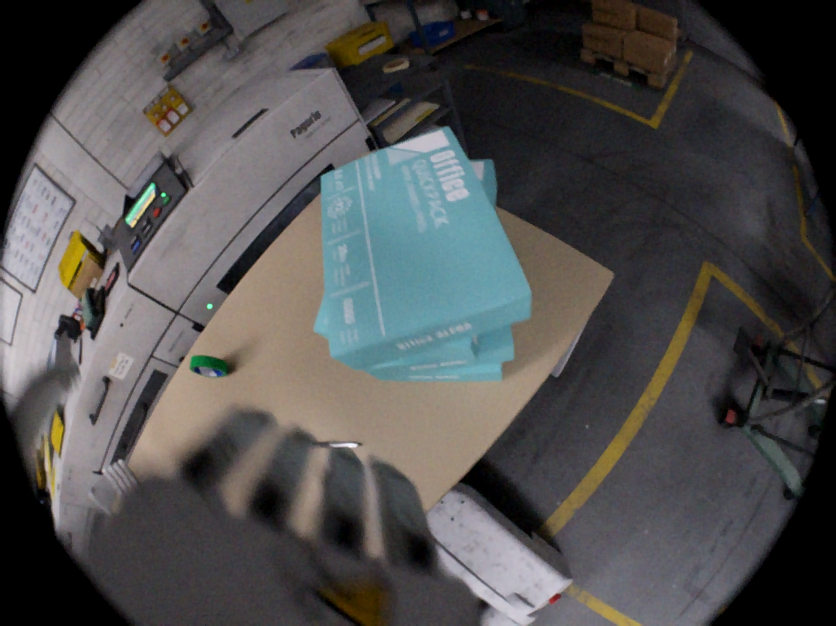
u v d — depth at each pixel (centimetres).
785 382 74.4
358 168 44.2
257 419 10.2
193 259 78.0
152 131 154.9
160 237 66.0
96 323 62.1
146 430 71.8
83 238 73.7
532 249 58.0
